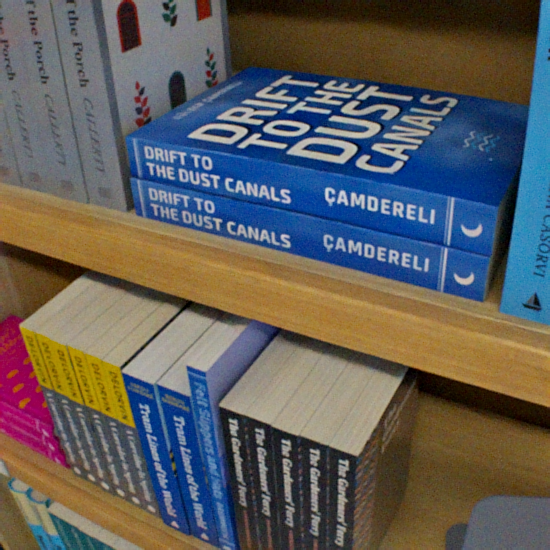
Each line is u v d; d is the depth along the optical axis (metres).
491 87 0.527
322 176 0.325
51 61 0.369
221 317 0.551
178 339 0.530
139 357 0.514
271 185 0.343
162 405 0.502
